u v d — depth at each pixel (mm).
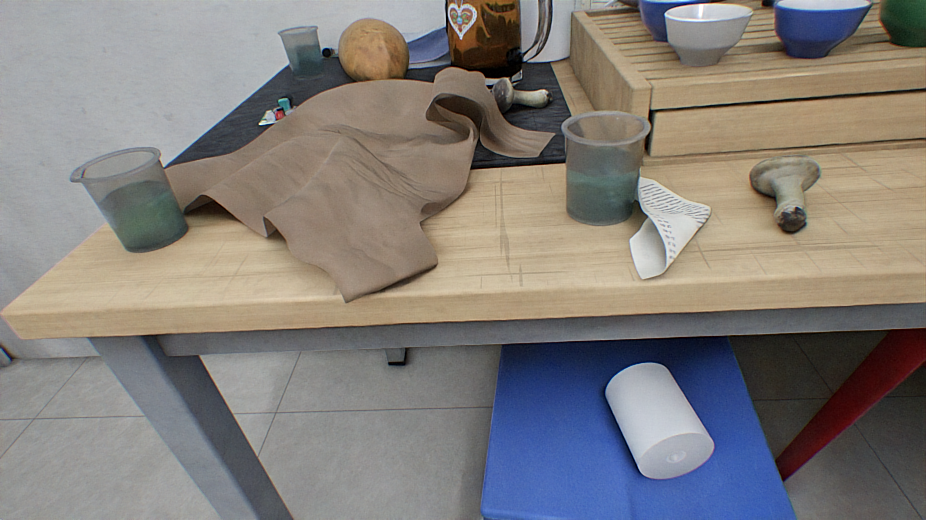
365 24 562
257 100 606
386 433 1049
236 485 452
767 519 418
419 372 1178
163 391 375
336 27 825
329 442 1044
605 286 273
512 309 285
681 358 567
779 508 424
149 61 870
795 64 370
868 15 469
